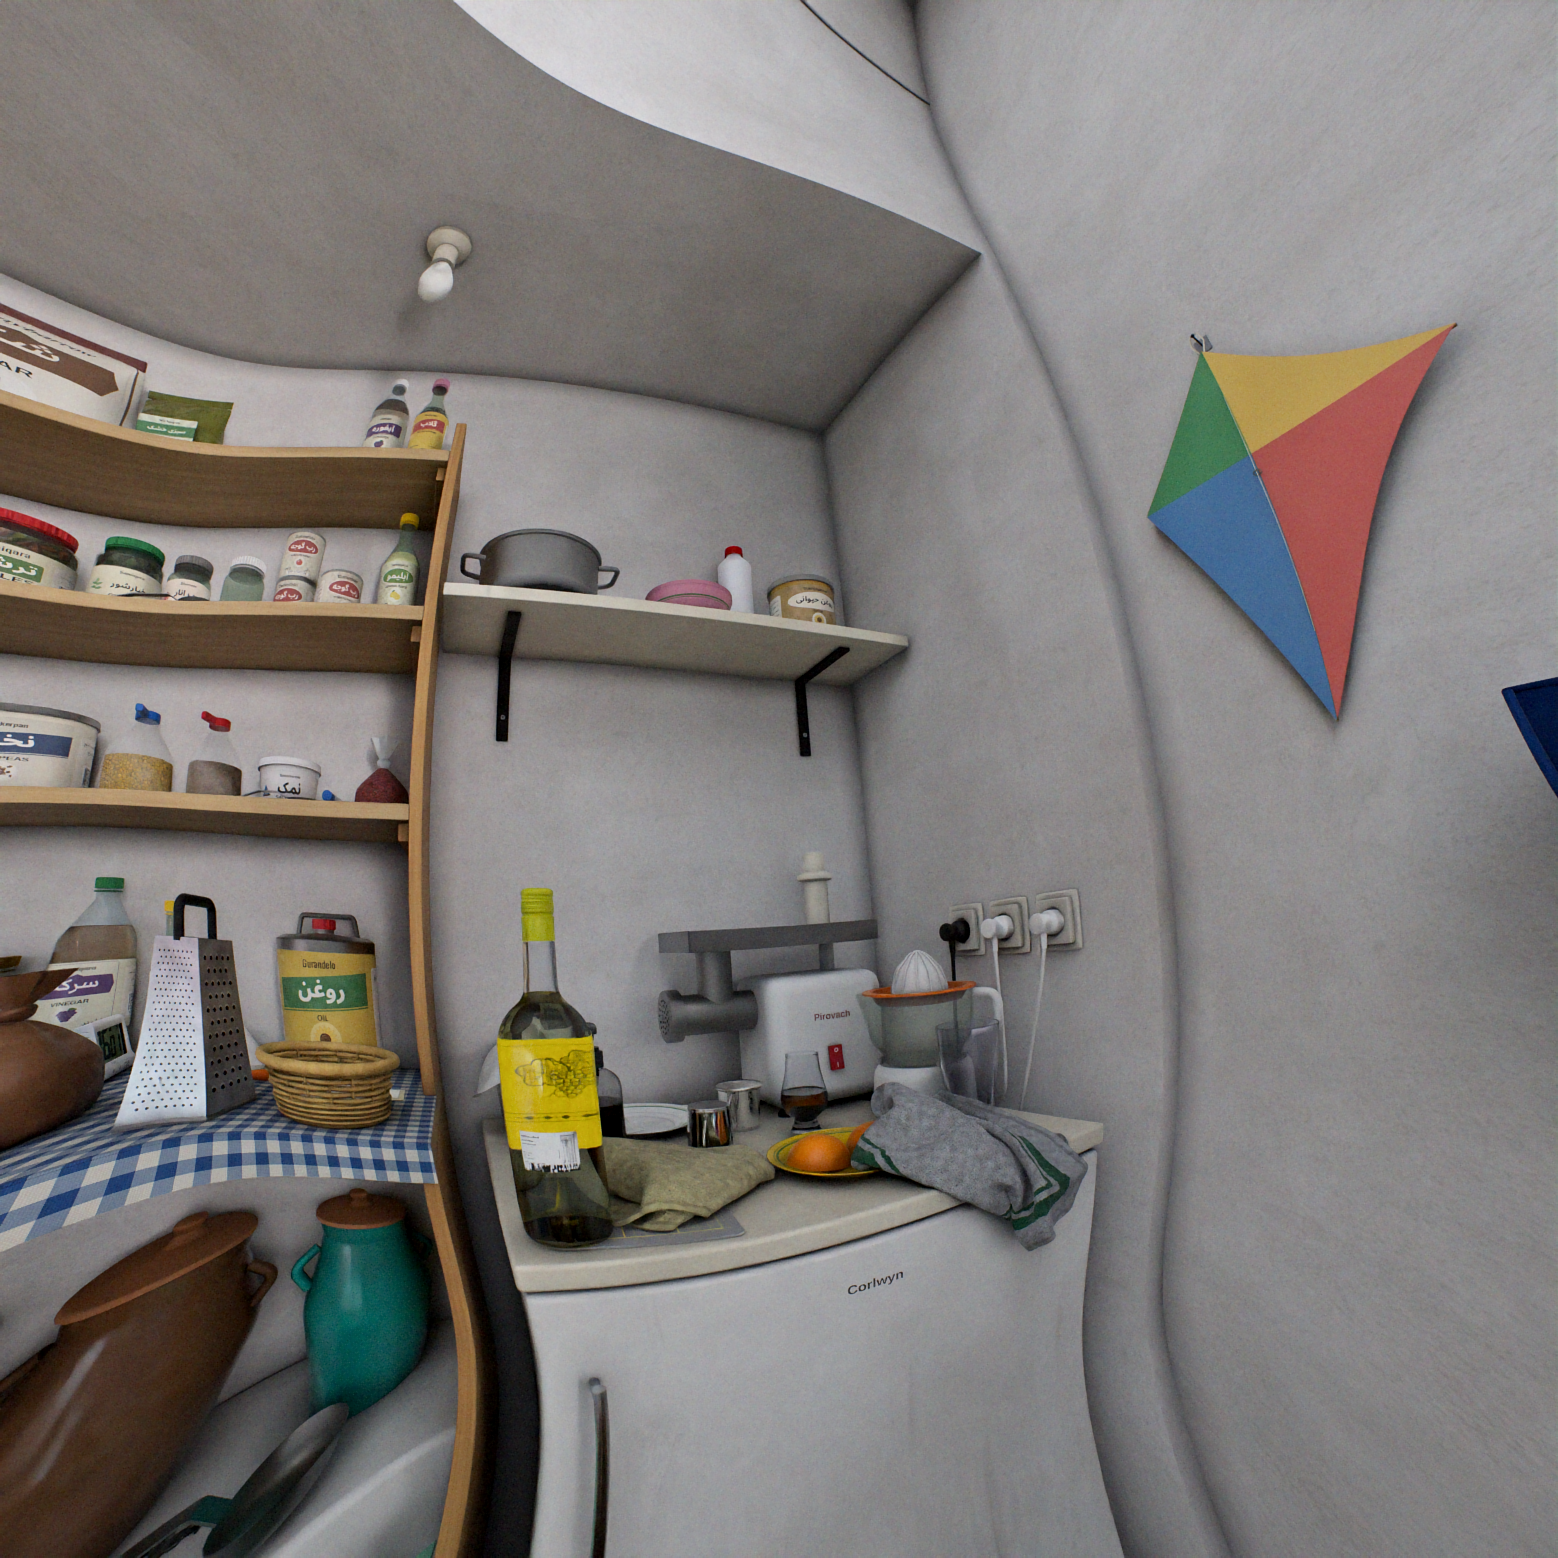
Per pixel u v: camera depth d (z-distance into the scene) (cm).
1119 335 80.8
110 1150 43.4
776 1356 50.1
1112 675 84.2
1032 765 97.6
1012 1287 62.2
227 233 82.4
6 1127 46.5
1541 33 48.3
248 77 69.8
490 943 104.5
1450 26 51.8
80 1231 69.4
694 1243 52.2
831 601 127.1
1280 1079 58.6
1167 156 69.6
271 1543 57.4
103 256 86.4
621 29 76.8
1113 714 84.1
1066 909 88.5
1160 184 70.4
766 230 97.1
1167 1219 68.2
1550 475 42.7
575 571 103.1
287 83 69.7
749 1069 105.8
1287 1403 54.9
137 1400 59.5
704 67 83.6
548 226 89.9
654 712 125.1
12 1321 67.4
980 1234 62.2
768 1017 100.7
